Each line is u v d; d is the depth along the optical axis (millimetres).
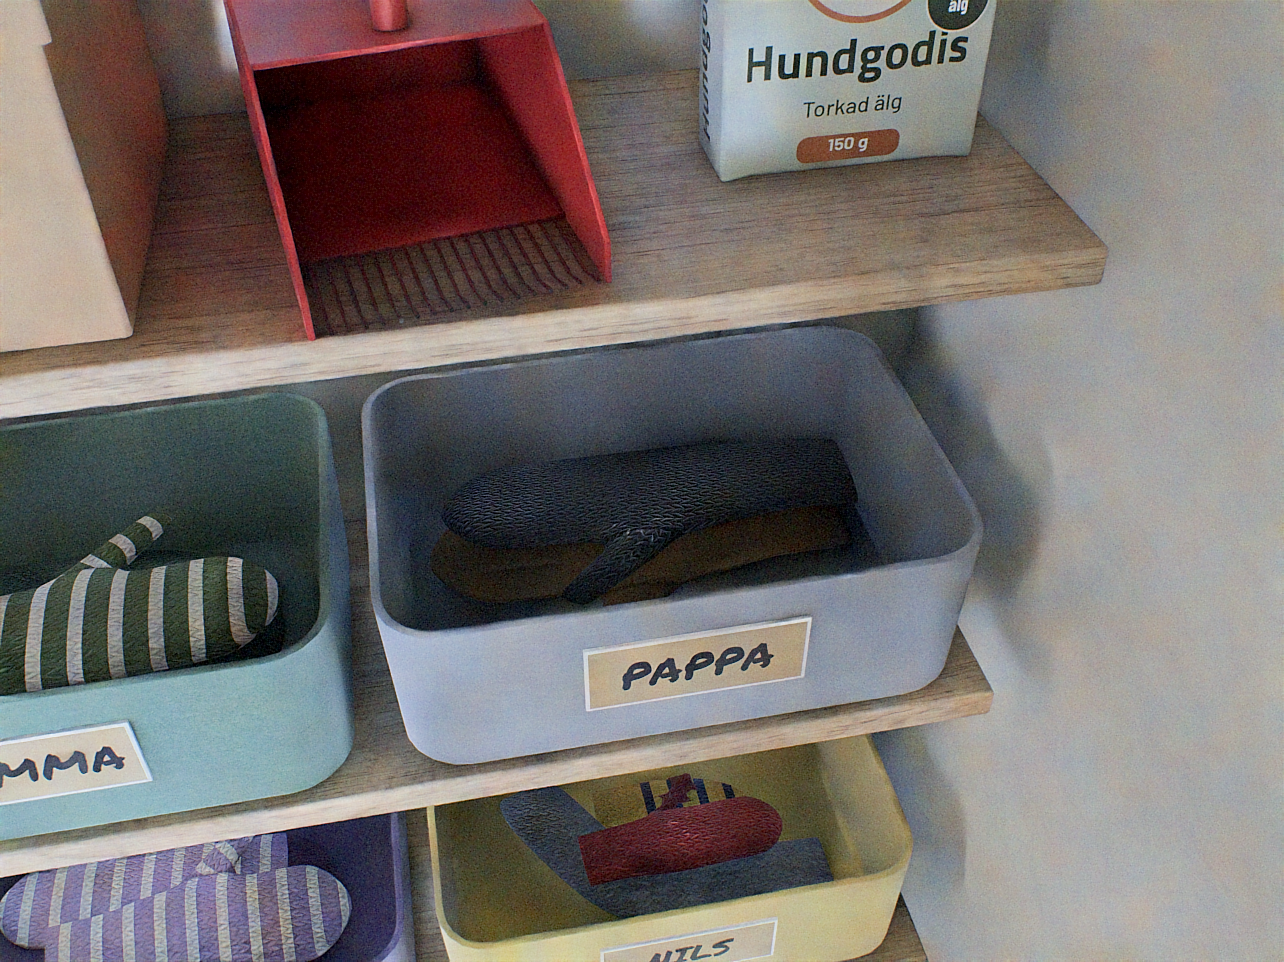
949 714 760
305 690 660
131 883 952
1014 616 791
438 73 702
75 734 639
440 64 699
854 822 1013
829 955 934
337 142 652
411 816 1054
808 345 855
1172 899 648
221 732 662
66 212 484
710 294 540
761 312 549
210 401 801
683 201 602
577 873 959
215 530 860
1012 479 767
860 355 846
